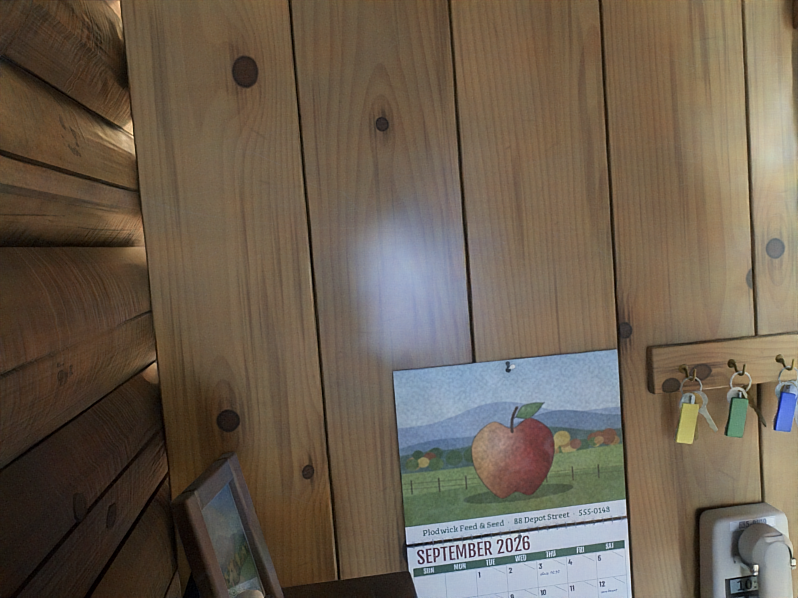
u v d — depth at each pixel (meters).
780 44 0.838
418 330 0.799
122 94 0.786
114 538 0.595
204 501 0.453
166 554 0.756
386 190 0.784
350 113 0.774
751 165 0.844
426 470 0.805
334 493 0.797
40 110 0.511
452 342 0.805
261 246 0.769
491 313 0.809
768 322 0.857
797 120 0.847
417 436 0.801
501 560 0.822
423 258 0.795
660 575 0.858
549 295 0.817
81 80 0.668
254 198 0.765
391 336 0.795
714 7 0.824
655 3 0.814
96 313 0.582
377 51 0.774
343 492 0.798
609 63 0.811
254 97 0.759
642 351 0.837
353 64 0.771
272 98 0.762
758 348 0.842
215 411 0.773
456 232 0.798
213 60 0.751
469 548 0.815
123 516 0.621
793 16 0.838
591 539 0.836
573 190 0.814
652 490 0.850
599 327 0.828
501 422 0.814
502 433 0.815
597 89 0.811
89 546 0.526
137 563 0.672
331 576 0.802
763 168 0.845
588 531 0.834
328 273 0.781
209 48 0.750
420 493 0.806
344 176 0.777
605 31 0.808
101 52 0.678
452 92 0.788
